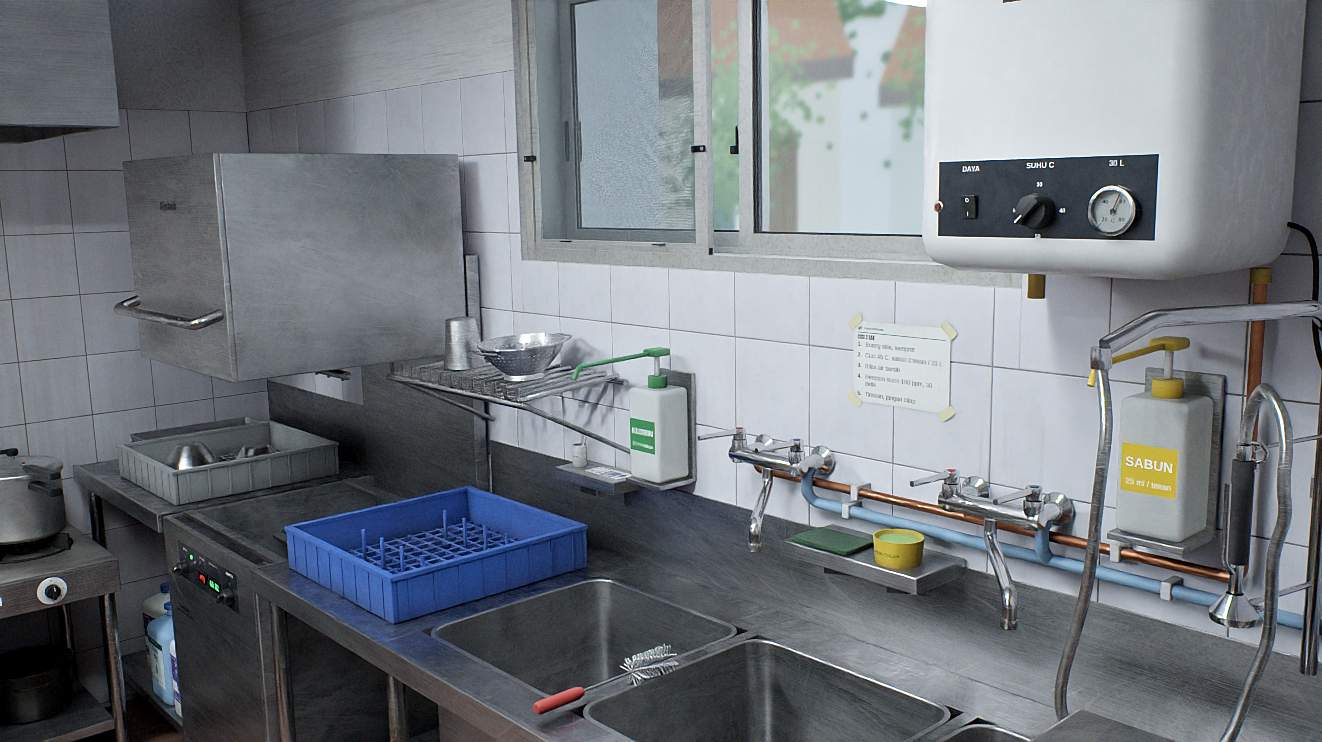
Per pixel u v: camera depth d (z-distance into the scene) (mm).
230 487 3306
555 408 2826
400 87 3198
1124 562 1755
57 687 3378
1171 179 1307
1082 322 1758
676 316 2451
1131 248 1351
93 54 2737
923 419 2003
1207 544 1656
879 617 2125
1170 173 1307
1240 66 1315
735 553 2396
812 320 2165
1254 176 1376
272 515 3316
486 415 3014
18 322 3582
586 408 2731
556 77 2704
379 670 2913
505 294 2928
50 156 3592
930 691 1942
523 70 2781
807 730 2122
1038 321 1813
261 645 2691
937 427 1983
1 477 3203
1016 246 1464
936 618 2027
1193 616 1685
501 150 2862
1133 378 1708
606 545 2729
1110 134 1350
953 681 1979
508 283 2912
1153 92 1306
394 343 2842
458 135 3000
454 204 2914
